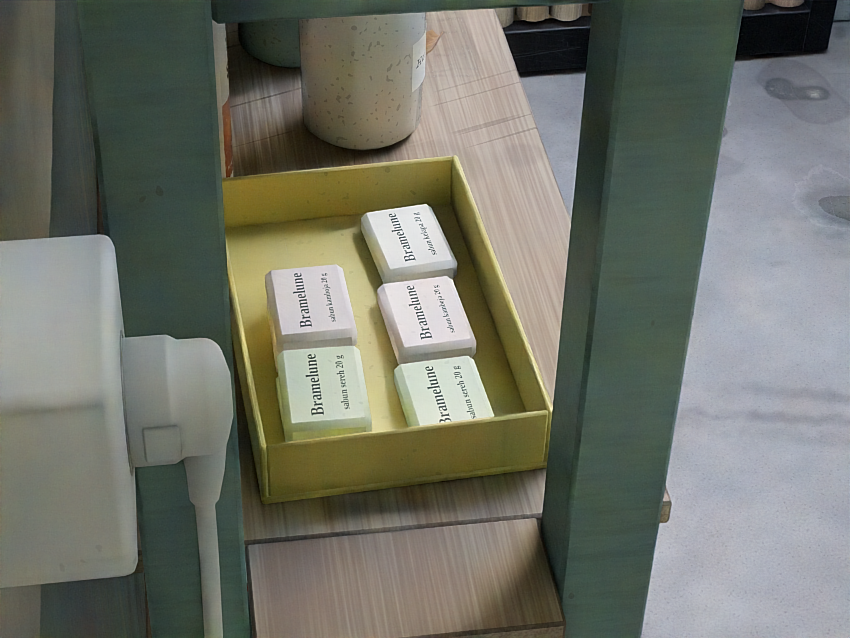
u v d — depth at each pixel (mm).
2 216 594
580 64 2577
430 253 868
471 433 753
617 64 563
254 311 851
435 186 911
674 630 1774
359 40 913
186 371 471
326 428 754
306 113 966
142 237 577
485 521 753
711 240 2282
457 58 1044
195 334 607
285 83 1018
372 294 863
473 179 948
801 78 2596
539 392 768
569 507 696
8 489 449
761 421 2017
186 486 654
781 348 2118
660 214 604
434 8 550
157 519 663
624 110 573
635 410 664
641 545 715
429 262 863
